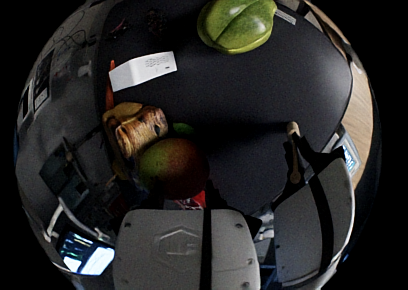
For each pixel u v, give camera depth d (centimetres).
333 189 6.9
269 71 16.2
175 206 54.2
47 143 116.3
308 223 7.8
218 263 6.5
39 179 95.6
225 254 7.2
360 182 58.4
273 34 12.2
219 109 23.6
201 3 12.6
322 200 7.5
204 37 11.8
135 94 30.0
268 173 26.1
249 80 18.5
